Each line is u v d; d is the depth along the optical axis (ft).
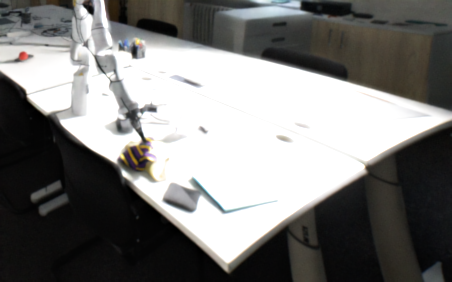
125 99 4.294
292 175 4.086
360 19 10.792
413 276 5.262
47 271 5.484
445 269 4.499
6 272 5.489
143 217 4.549
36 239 6.067
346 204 7.066
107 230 4.336
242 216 3.481
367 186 5.268
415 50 9.647
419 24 10.223
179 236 6.083
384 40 9.985
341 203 7.017
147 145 4.388
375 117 5.426
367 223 6.764
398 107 5.803
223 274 5.493
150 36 10.071
